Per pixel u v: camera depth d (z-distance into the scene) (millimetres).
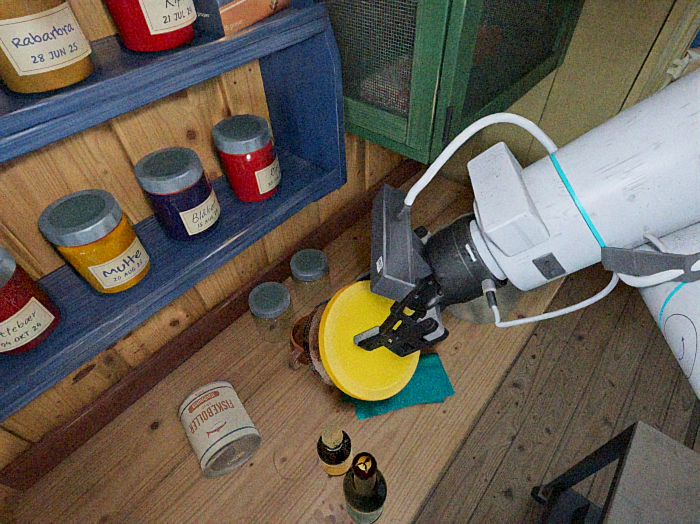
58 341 458
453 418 723
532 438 1513
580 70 847
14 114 301
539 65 699
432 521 1340
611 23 767
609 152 273
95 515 633
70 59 341
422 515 1352
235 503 639
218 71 412
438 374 779
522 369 1706
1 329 406
